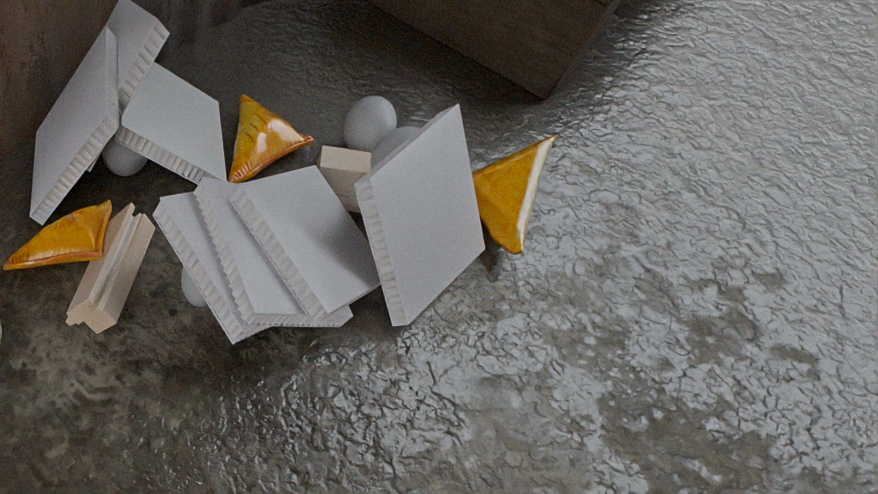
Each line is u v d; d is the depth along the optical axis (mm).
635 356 575
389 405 560
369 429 549
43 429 559
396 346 588
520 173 625
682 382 561
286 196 559
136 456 544
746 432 537
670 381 562
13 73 665
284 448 543
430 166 551
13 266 631
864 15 798
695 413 546
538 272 624
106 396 573
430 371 575
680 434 538
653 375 565
